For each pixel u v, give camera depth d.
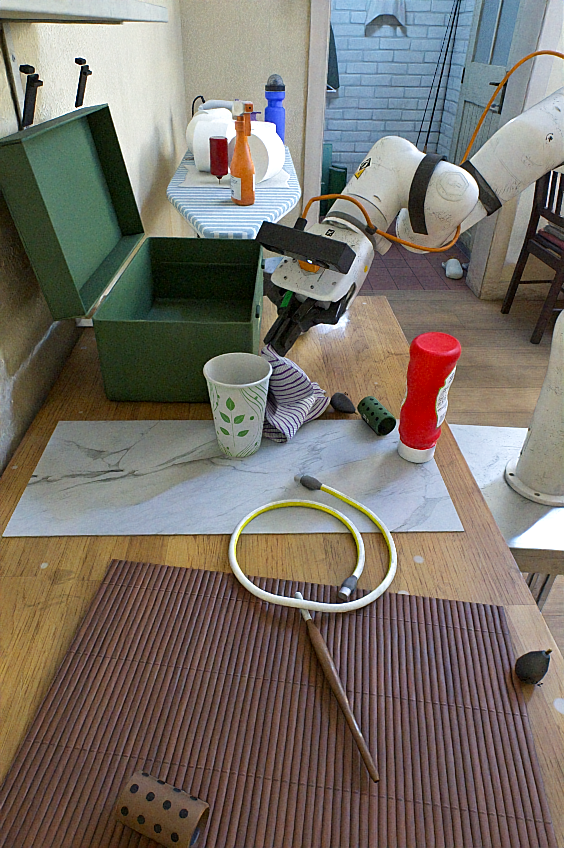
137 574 0.547
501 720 0.437
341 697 0.439
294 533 0.601
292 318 0.694
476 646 0.489
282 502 0.628
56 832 0.371
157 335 0.745
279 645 0.487
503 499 0.921
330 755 0.414
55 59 0.912
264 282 2.899
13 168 0.633
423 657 0.480
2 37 0.720
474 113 3.757
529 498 0.920
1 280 0.715
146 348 0.756
